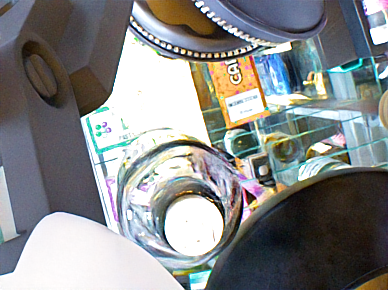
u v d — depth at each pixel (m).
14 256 0.083
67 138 0.092
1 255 0.084
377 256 0.250
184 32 0.264
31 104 0.088
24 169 0.085
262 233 0.270
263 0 0.232
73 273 0.069
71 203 0.086
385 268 0.221
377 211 0.259
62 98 0.097
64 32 0.117
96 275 0.070
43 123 0.089
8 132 0.088
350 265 0.251
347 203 0.263
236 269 0.271
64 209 0.084
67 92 0.098
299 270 0.258
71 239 0.074
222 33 0.270
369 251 0.251
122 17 0.118
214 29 0.285
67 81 0.099
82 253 0.072
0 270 0.084
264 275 0.264
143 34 0.277
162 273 0.082
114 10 0.117
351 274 0.249
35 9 0.113
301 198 0.269
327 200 0.265
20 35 0.094
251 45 0.277
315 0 0.248
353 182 0.266
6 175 0.087
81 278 0.069
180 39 0.265
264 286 0.263
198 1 0.230
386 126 0.279
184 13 0.286
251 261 0.268
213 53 0.278
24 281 0.068
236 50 0.270
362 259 0.250
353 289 0.221
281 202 0.272
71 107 0.096
